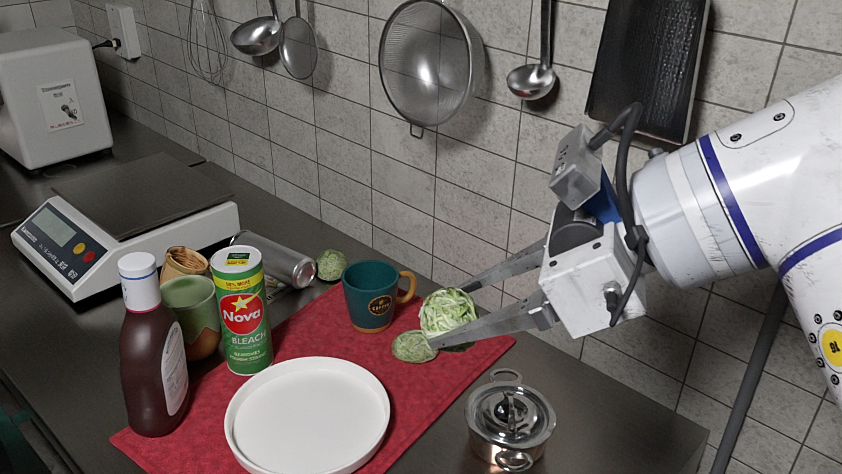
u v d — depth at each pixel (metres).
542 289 0.471
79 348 1.007
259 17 1.222
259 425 0.868
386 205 1.194
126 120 1.791
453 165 1.043
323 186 1.307
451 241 1.111
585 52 0.818
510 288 1.056
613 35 0.722
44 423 0.882
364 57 1.092
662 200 0.449
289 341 1.025
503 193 0.993
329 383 0.937
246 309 0.900
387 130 1.119
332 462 0.820
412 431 0.876
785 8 0.654
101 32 1.742
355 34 1.087
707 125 0.749
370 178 1.197
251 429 0.862
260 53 1.178
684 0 0.658
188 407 0.904
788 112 0.422
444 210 1.095
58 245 1.152
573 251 0.479
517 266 0.578
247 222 1.340
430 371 0.975
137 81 1.702
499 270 0.584
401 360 0.993
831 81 0.422
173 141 1.678
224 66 1.394
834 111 0.402
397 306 1.107
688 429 0.894
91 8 1.731
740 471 0.886
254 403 0.901
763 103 0.700
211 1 1.338
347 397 0.915
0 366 0.972
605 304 0.463
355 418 0.882
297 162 1.338
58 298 1.112
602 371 0.988
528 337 1.051
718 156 0.435
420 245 1.169
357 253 1.250
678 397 0.911
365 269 1.062
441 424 0.893
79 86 1.491
